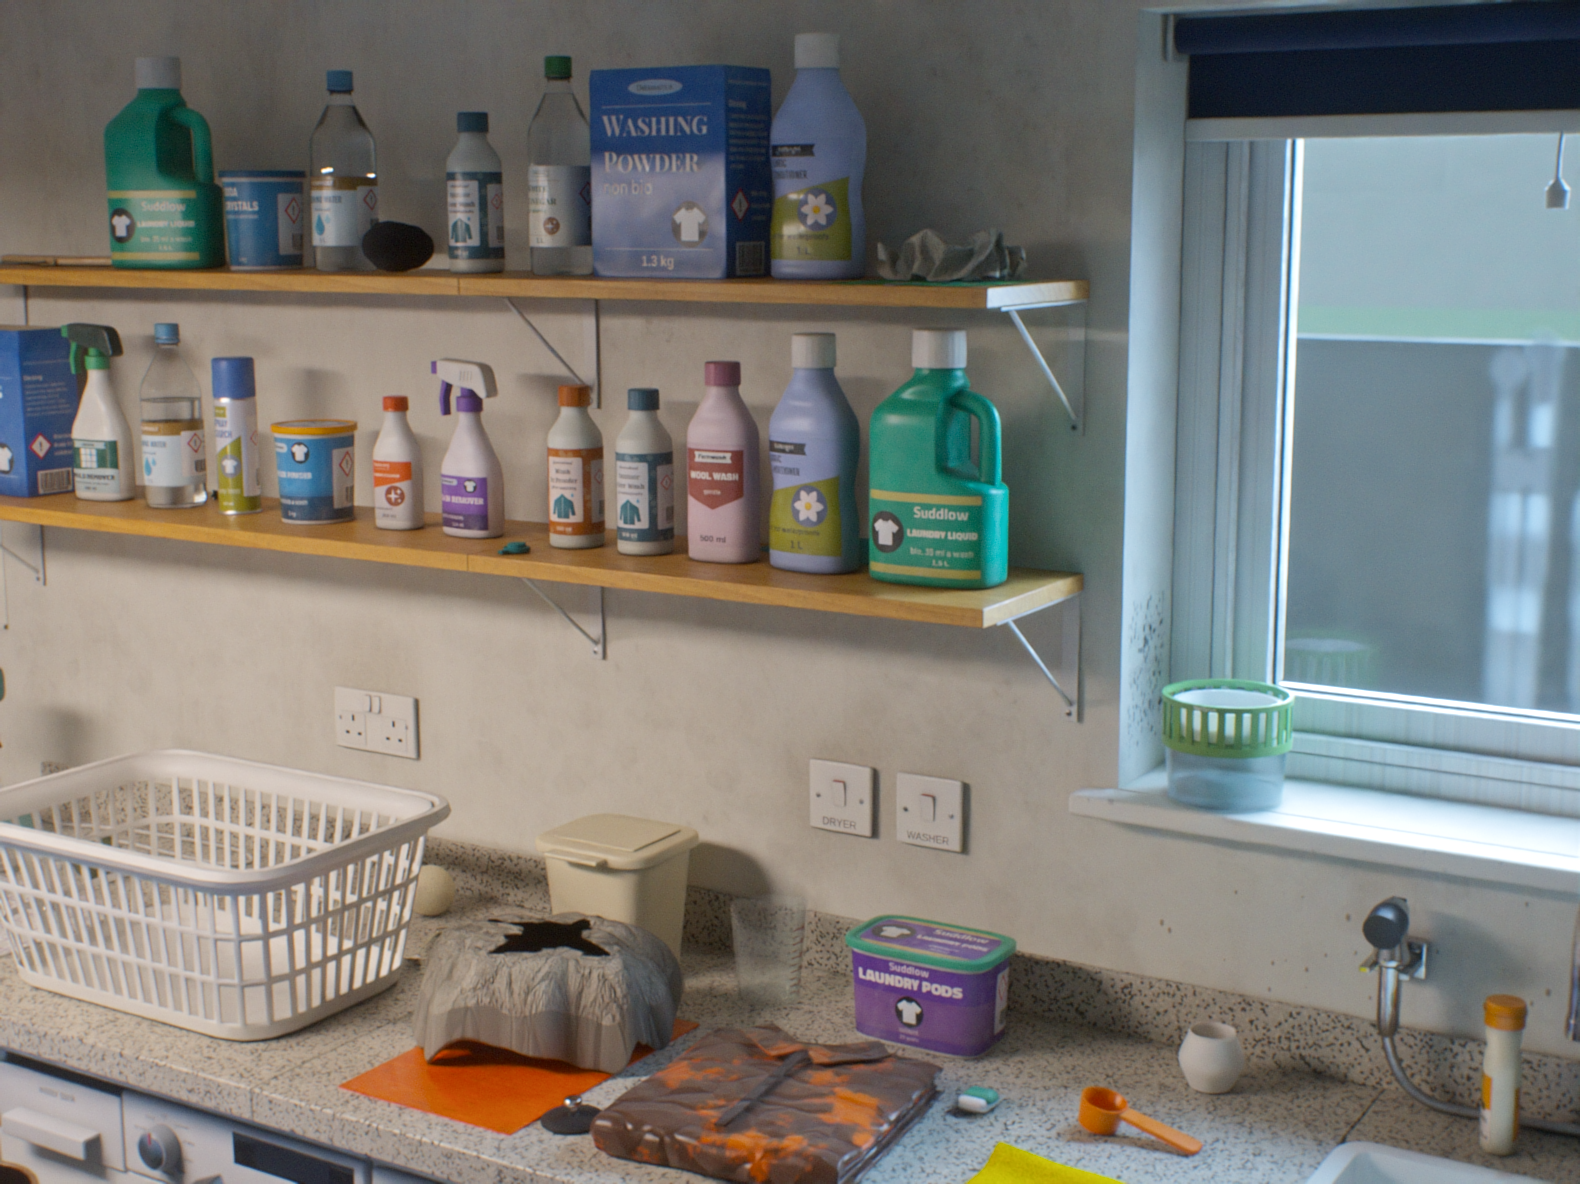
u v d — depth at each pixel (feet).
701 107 7.654
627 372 8.693
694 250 7.767
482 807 9.477
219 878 7.532
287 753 10.066
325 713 9.894
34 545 10.745
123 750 10.671
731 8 8.170
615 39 8.469
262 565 9.957
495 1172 6.921
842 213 7.525
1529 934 7.125
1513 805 7.545
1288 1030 7.575
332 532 8.778
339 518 9.026
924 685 8.194
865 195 7.994
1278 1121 7.168
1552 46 6.965
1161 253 7.713
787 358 8.285
